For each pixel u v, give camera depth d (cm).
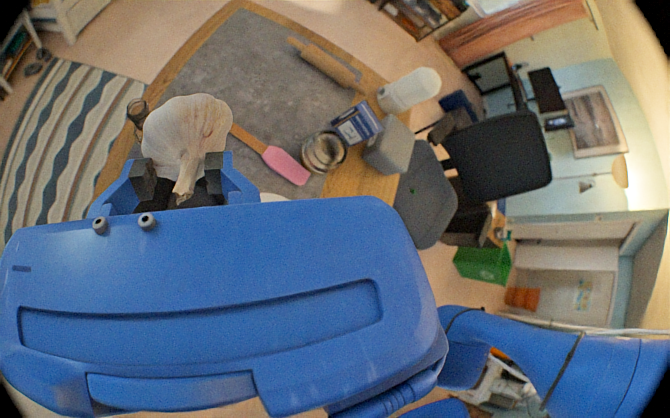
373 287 7.5
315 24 133.3
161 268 5.4
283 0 120.3
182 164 9.9
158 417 68.8
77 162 62.4
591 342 7.3
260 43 40.1
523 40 154.3
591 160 120.4
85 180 65.8
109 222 5.5
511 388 101.4
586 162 126.2
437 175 112.8
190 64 32.9
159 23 78.4
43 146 46.7
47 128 46.9
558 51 131.4
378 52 163.1
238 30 37.4
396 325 6.5
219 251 6.4
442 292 188.1
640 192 61.8
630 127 67.6
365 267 7.6
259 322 5.7
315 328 6.1
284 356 5.1
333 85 49.0
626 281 116.9
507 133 78.2
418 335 6.4
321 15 136.4
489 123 79.3
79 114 60.0
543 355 10.4
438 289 184.7
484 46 190.5
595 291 220.3
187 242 6.2
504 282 166.6
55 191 54.5
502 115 72.1
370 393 5.9
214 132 10.7
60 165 55.8
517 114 67.0
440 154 193.4
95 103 65.1
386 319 6.5
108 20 56.2
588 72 110.1
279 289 6.3
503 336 15.2
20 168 35.3
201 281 5.7
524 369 11.8
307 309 6.4
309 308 6.4
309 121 45.5
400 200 98.5
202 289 5.5
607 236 133.8
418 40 192.7
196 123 9.6
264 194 39.0
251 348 5.2
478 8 153.7
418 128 179.1
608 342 5.7
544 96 161.0
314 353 5.3
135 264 5.1
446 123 82.1
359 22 155.8
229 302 5.6
